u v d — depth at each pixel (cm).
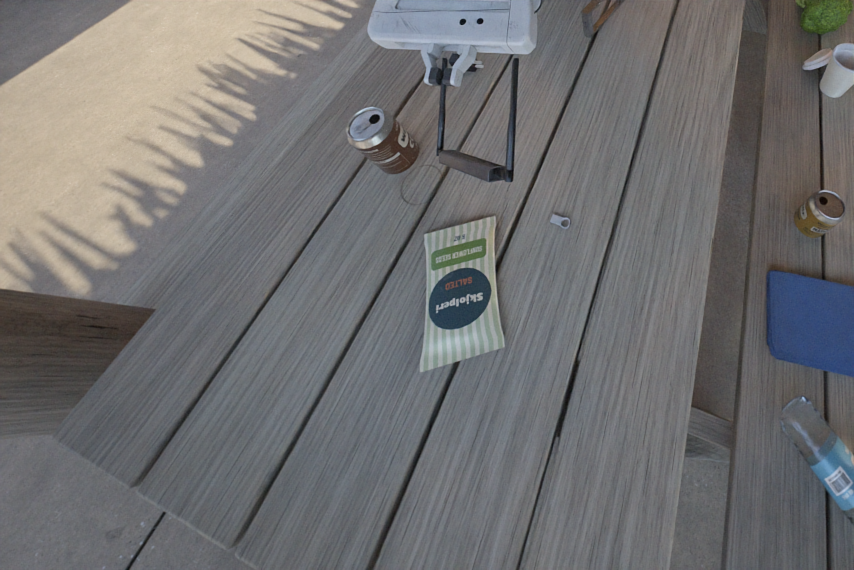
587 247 59.0
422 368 50.3
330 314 55.2
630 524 42.2
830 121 102.6
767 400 70.3
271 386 50.6
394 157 63.0
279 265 59.3
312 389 50.3
